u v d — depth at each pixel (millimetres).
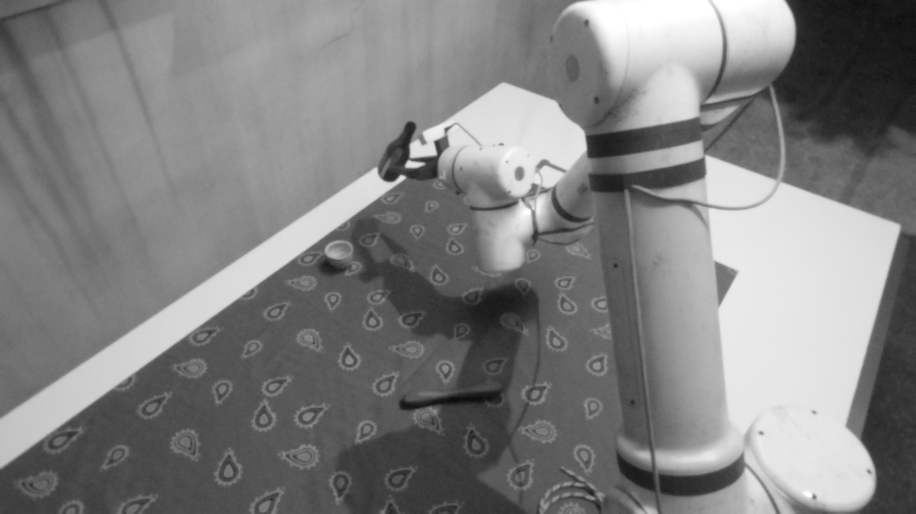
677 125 643
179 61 1390
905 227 2801
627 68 614
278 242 1507
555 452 1110
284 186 1846
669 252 667
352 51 1835
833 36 4433
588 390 1213
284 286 1395
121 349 1249
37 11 1117
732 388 1230
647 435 732
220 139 1577
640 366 713
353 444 1108
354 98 1934
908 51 4280
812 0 4973
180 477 1051
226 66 1497
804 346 1318
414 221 1583
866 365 1289
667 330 686
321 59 1746
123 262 1498
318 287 1396
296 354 1254
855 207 2902
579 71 654
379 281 1417
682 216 661
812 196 1728
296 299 1367
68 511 1001
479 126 1947
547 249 1520
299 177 1884
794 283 1462
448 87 2353
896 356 2234
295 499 1029
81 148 1292
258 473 1061
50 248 1331
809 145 3304
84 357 1524
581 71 650
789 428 820
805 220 1645
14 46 1112
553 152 1850
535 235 1190
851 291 1449
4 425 1113
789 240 1581
